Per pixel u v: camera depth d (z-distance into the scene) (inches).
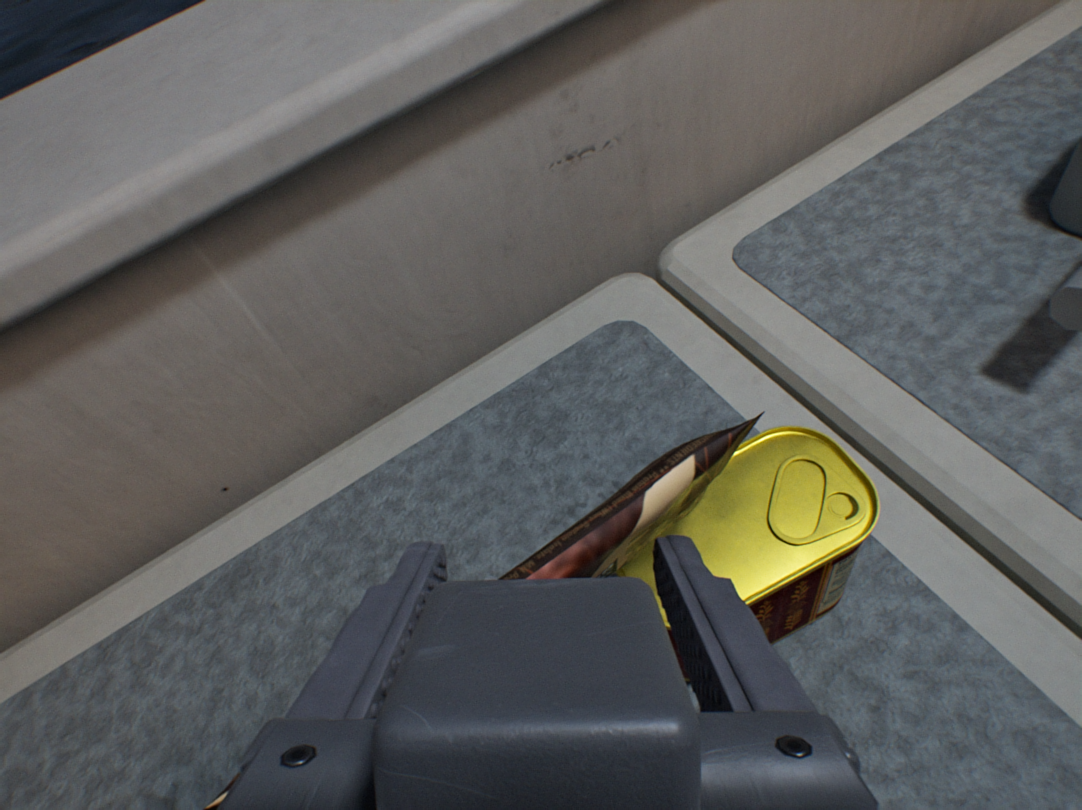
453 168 19.17
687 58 20.93
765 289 17.17
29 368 16.63
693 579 6.75
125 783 13.44
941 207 17.39
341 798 3.33
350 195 18.09
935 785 10.63
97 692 14.72
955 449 13.71
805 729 3.76
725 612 6.02
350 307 20.34
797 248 17.66
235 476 22.21
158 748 13.70
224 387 19.85
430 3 16.13
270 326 19.35
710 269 17.97
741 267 17.70
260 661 14.31
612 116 20.86
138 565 22.49
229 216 16.80
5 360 16.22
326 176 17.42
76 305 16.26
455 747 2.49
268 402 21.01
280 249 18.03
